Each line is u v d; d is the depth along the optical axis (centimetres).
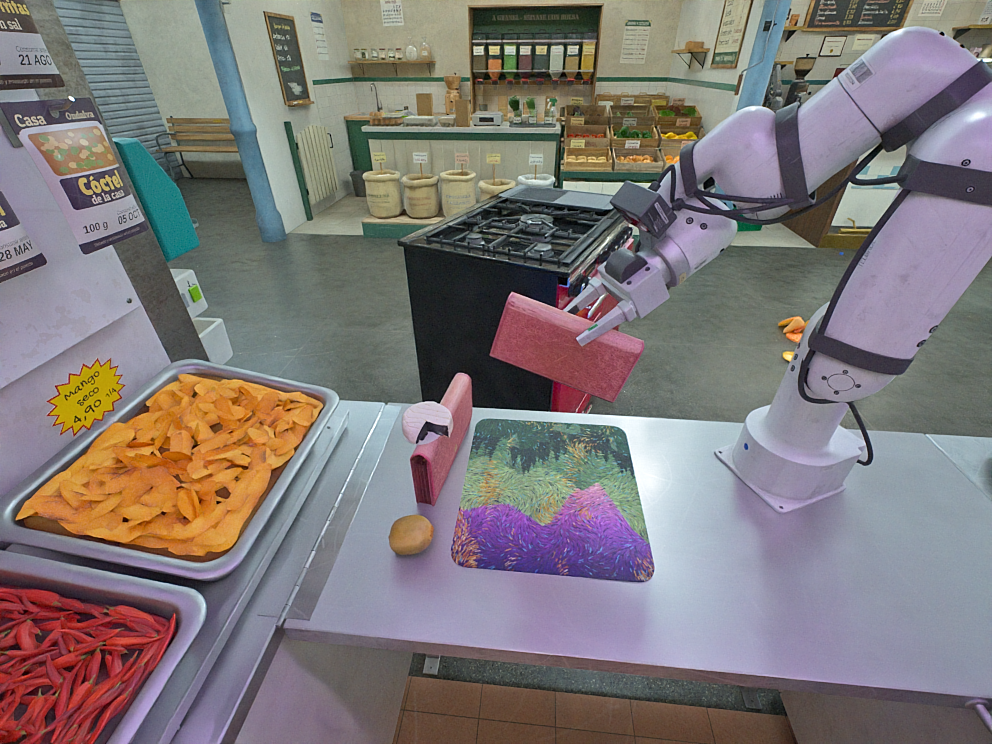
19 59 44.9
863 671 45.5
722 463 69.2
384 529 59.5
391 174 437.7
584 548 56.9
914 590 52.4
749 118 48.0
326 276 361.5
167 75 606.4
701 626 49.1
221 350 108.7
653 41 537.4
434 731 114.9
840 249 411.1
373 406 80.7
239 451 58.7
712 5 418.8
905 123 40.1
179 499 49.2
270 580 53.6
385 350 267.8
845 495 64.0
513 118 429.6
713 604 51.1
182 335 75.6
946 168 34.0
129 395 66.2
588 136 424.1
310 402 68.6
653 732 114.6
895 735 77.7
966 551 56.6
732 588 52.7
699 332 284.9
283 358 260.8
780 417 60.5
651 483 65.9
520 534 58.6
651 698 120.7
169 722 39.4
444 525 60.0
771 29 297.5
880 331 40.8
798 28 499.2
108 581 43.3
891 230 37.8
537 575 54.1
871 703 83.3
